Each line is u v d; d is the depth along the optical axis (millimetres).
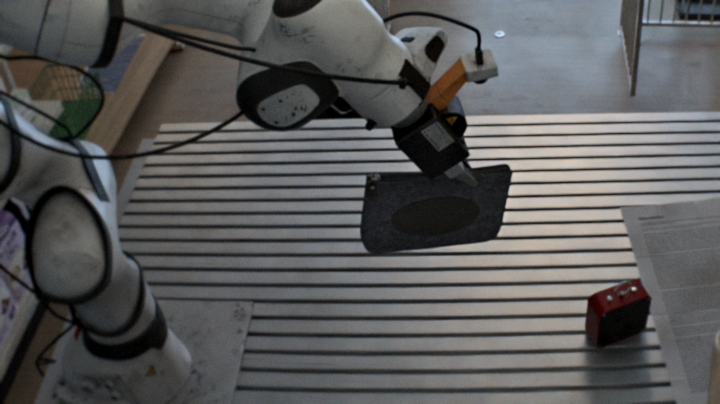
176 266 1433
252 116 887
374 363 1270
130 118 3244
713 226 1466
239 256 1460
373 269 1424
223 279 1408
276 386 1240
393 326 1325
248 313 1338
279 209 1537
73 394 1201
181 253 1459
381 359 1276
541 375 1244
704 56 3435
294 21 823
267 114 883
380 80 865
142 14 846
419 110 946
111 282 1003
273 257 1445
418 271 1426
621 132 1676
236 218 1522
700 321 1307
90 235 959
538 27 3634
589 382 1230
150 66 3343
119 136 3018
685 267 1396
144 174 1623
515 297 1363
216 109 3265
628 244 1442
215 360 1265
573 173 1587
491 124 1710
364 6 861
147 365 1162
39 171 961
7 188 909
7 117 907
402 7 3800
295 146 1674
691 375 1229
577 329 1308
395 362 1271
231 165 1648
